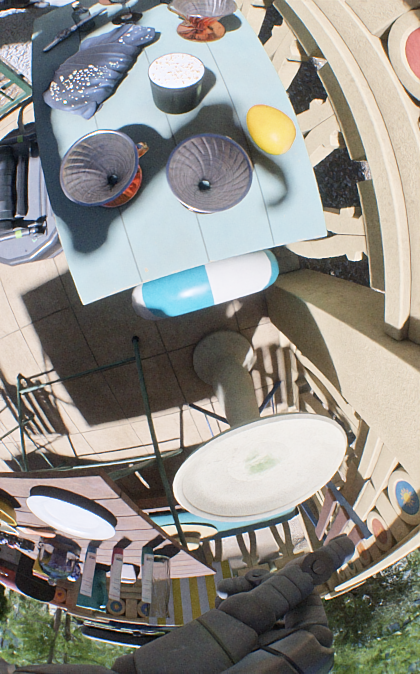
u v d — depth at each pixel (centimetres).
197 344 103.8
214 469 51.4
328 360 56.0
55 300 90.1
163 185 35.1
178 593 92.8
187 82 20.8
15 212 50.5
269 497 57.8
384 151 20.1
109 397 110.9
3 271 81.1
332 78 21.2
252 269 52.3
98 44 17.5
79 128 28.2
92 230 36.5
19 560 72.7
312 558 6.2
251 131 29.5
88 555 41.3
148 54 22.7
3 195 43.9
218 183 33.6
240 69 26.0
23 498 34.4
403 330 31.1
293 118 31.2
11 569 63.9
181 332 102.1
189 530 106.8
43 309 90.8
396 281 29.0
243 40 22.1
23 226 55.8
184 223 38.1
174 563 52.6
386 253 29.2
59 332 95.7
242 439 47.8
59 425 115.3
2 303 86.4
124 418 116.6
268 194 37.3
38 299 88.8
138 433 121.4
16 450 121.9
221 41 22.2
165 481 76.8
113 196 27.3
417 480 24.7
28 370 100.7
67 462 127.9
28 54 21.0
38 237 57.7
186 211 37.3
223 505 55.5
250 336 106.3
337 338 48.7
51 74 20.5
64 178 25.3
